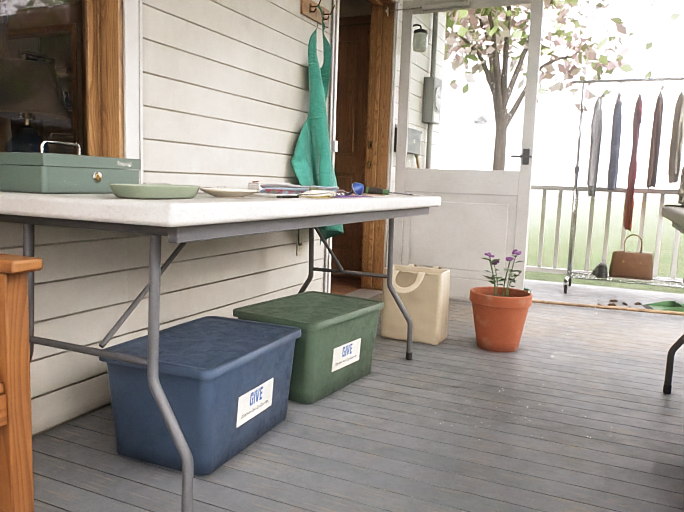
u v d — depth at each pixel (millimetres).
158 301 1342
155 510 1441
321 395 2214
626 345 3142
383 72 4294
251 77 2708
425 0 4101
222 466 1673
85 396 1990
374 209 2022
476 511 1487
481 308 2923
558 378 2555
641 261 4521
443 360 2759
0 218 1522
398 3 4218
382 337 3132
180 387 1586
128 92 2035
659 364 2815
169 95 2236
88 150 2048
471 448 1843
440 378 2500
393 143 4373
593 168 4449
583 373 2637
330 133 3434
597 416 2140
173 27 2226
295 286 3241
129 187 1217
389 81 4282
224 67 2523
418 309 3043
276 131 2938
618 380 2556
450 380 2479
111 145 2050
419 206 2472
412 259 4318
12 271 994
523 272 3979
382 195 2443
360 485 1594
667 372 2399
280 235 3053
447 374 2557
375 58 4309
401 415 2086
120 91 2020
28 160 1358
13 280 1028
